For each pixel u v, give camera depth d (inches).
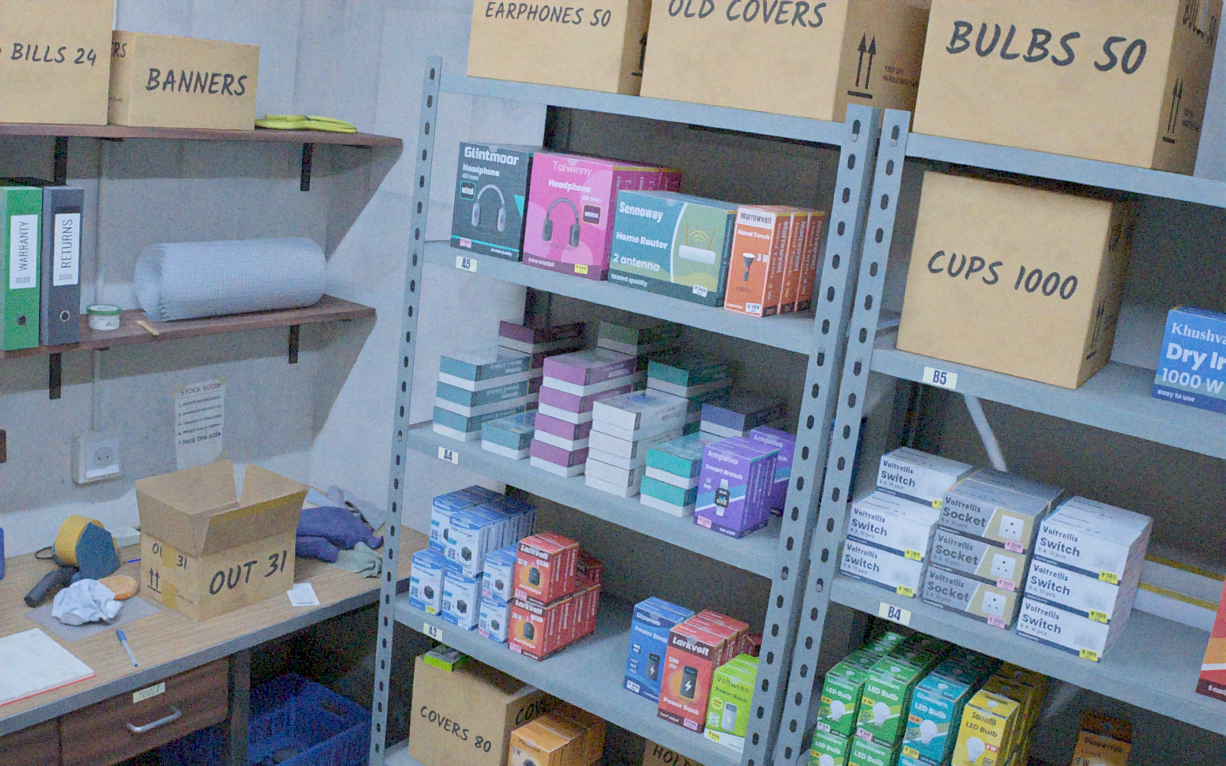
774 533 80.16
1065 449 80.38
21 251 83.52
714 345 95.56
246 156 109.47
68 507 101.76
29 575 94.76
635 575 102.69
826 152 88.06
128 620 89.93
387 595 95.97
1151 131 60.60
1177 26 59.61
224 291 101.54
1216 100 72.02
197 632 89.76
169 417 108.91
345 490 119.11
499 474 87.62
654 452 81.59
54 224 85.22
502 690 94.78
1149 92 60.42
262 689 118.01
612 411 83.20
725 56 75.02
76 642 85.29
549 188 83.09
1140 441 77.36
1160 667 65.22
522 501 97.46
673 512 81.30
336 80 116.31
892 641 81.34
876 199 68.44
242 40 105.93
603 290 80.37
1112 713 80.29
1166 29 59.47
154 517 91.77
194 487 98.36
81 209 86.94
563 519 106.53
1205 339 64.21
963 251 67.52
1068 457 80.32
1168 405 64.54
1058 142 63.74
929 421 85.17
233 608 94.16
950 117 67.31
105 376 102.14
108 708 82.09
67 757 79.88
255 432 118.10
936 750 71.27
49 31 80.68
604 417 83.66
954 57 66.71
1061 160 62.18
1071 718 82.04
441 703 97.14
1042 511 68.59
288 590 99.19
